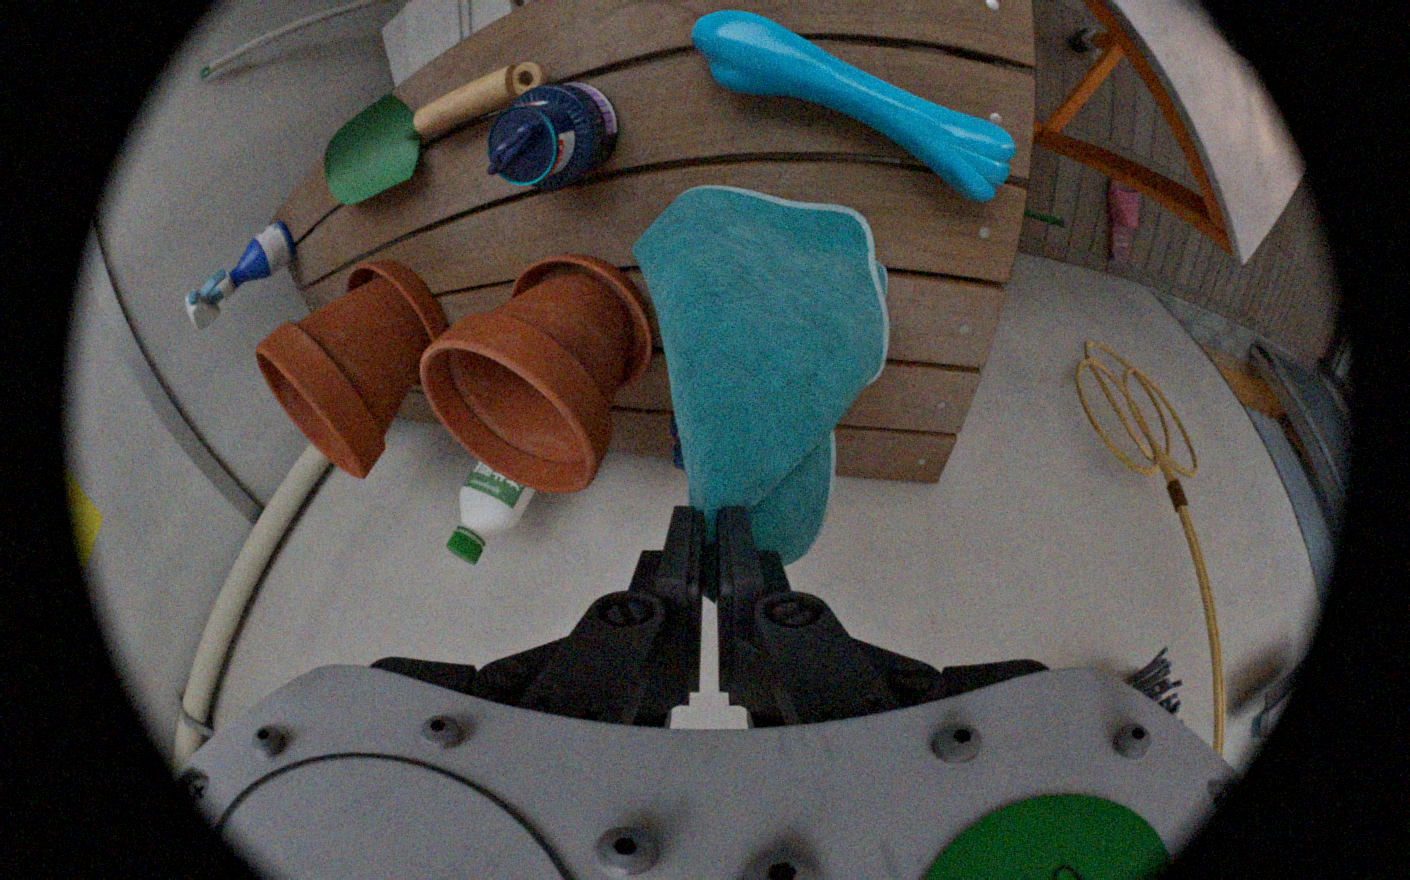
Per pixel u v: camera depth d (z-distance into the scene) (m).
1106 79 0.312
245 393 0.332
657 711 0.055
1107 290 0.564
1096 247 0.598
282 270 0.369
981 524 0.298
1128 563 0.217
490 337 0.168
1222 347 0.500
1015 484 0.317
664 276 0.159
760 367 0.122
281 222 0.269
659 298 0.158
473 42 0.143
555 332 0.196
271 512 0.344
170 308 0.162
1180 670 0.115
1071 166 0.506
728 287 0.145
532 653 0.050
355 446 0.234
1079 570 0.235
